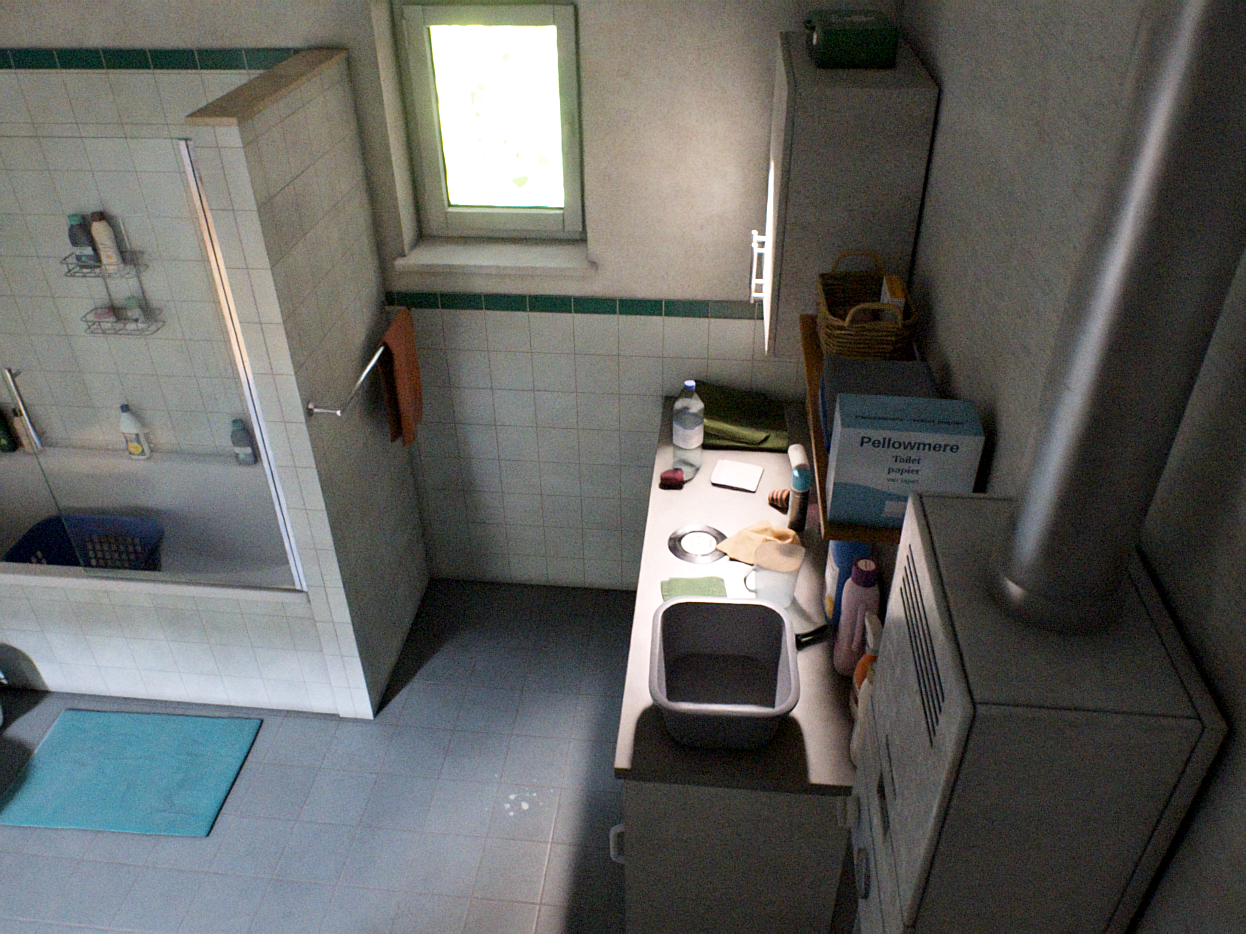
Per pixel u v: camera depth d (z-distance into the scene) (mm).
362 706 3308
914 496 1091
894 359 2084
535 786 3100
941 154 2053
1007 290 1534
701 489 2889
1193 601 900
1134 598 945
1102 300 750
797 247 2296
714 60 2730
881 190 2199
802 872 2192
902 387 1870
